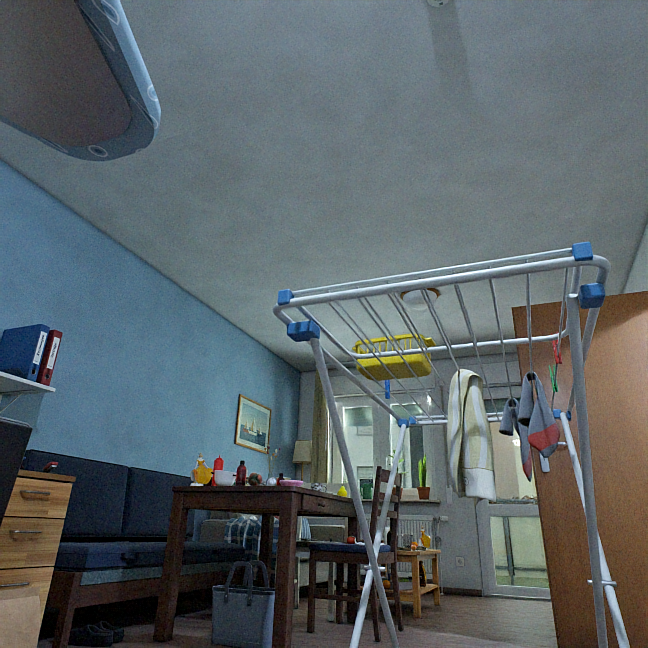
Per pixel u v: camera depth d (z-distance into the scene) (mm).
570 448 1370
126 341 3678
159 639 2503
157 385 3936
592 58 2190
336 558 2914
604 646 1013
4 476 1864
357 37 2127
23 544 2149
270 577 3775
